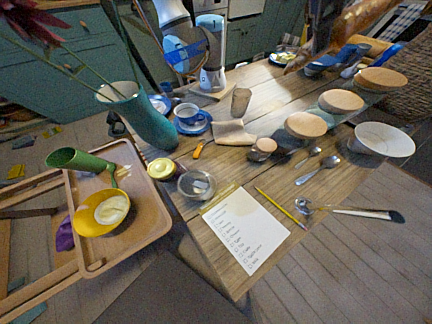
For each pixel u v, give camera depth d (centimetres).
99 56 110.4
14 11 11.3
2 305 22.0
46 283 23.4
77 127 137.6
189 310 37.4
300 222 26.6
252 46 173.6
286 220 26.8
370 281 73.7
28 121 132.3
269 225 26.2
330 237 84.8
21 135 132.2
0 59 85.9
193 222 26.7
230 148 36.3
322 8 13.6
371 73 25.3
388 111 42.3
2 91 97.8
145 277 39.7
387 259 78.8
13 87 99.4
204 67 40.1
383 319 66.2
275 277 74.8
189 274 51.5
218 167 33.2
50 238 85.4
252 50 179.2
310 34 20.2
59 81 110.2
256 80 54.4
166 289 39.6
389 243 83.0
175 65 32.8
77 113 137.1
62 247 35.7
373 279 74.1
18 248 82.7
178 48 27.7
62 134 132.6
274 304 69.2
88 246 24.9
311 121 23.9
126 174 33.0
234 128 39.0
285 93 49.5
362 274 75.3
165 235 86.0
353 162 33.8
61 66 103.2
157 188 30.7
